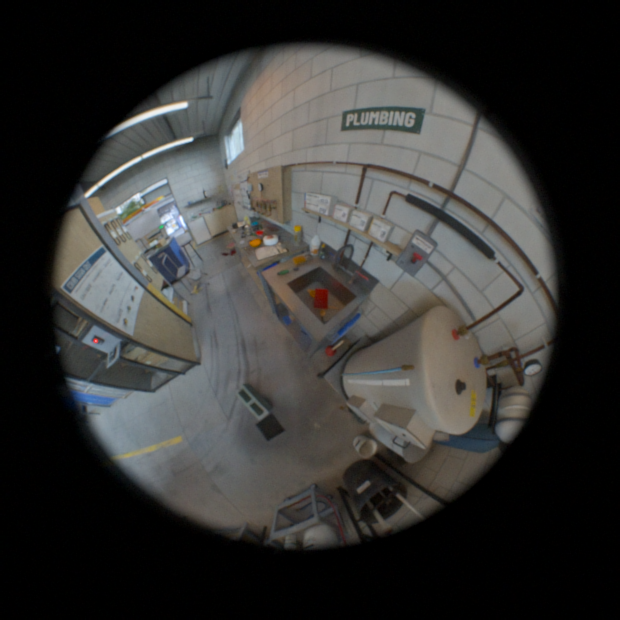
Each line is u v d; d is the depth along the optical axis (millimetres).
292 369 1250
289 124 416
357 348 993
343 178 534
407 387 256
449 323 285
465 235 198
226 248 2766
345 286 854
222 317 1584
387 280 701
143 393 563
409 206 371
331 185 625
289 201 1004
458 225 205
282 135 531
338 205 549
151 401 561
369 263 759
